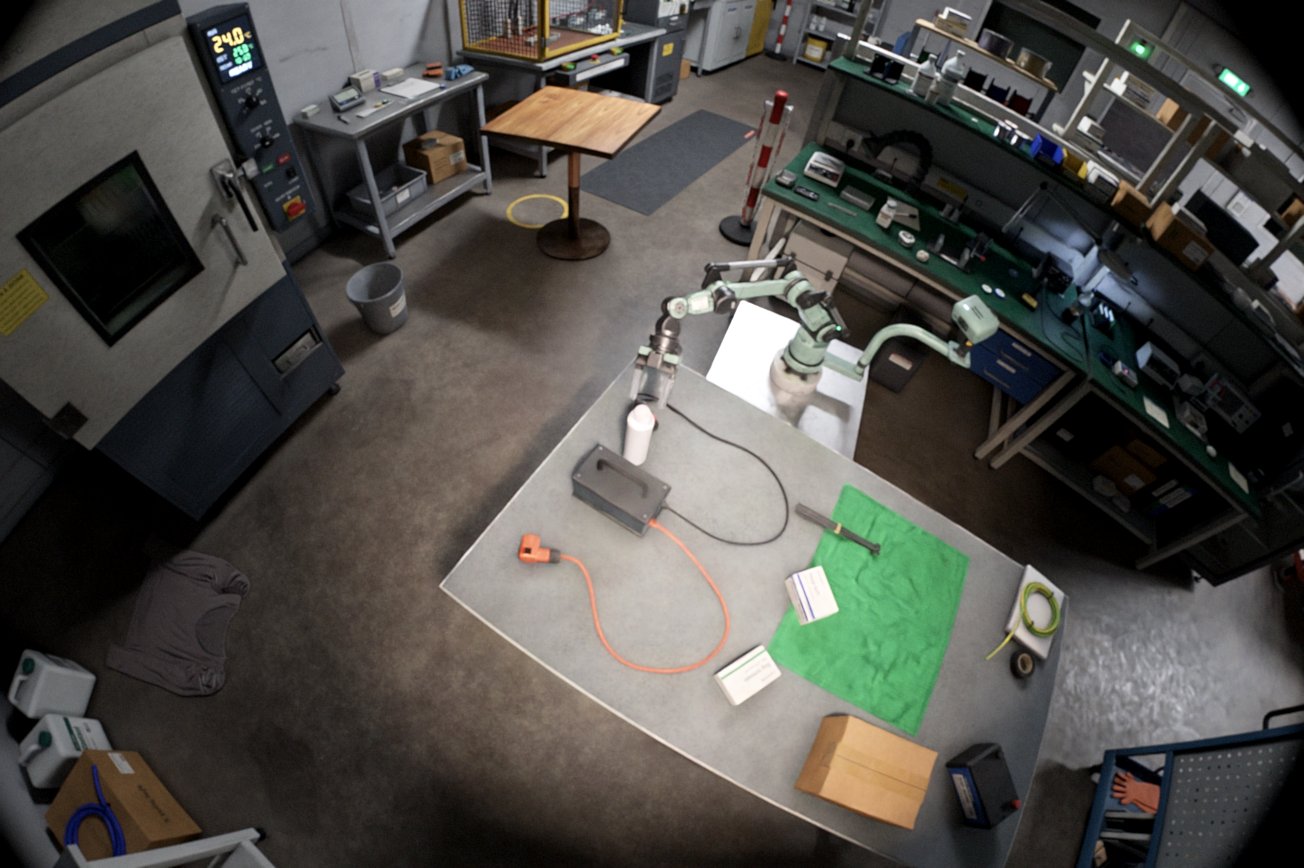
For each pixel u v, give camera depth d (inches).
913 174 74.08
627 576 36.75
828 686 33.06
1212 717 54.79
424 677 57.61
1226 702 56.09
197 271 42.08
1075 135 58.13
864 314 101.24
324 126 73.20
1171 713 56.24
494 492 72.51
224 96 35.12
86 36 21.05
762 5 176.06
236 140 39.79
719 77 178.69
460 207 110.27
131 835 32.06
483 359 85.50
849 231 67.18
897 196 75.34
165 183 33.86
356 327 87.66
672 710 31.76
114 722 45.42
